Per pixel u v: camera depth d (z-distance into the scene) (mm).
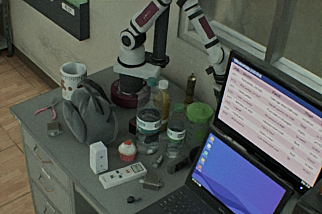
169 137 1569
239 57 1366
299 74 1586
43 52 3084
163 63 1776
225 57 1504
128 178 1511
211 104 1936
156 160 1569
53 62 3014
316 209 984
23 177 2481
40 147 1746
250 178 1302
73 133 1695
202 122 1584
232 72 1412
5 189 2395
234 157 1339
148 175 1508
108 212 1404
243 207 1328
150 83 1461
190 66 1948
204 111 1606
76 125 1602
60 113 1786
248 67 1353
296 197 1503
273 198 1249
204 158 1425
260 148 1412
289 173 1345
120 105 1843
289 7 1515
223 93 1469
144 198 1462
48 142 1644
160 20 1671
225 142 1360
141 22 1627
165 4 1533
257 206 1291
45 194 1943
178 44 1954
